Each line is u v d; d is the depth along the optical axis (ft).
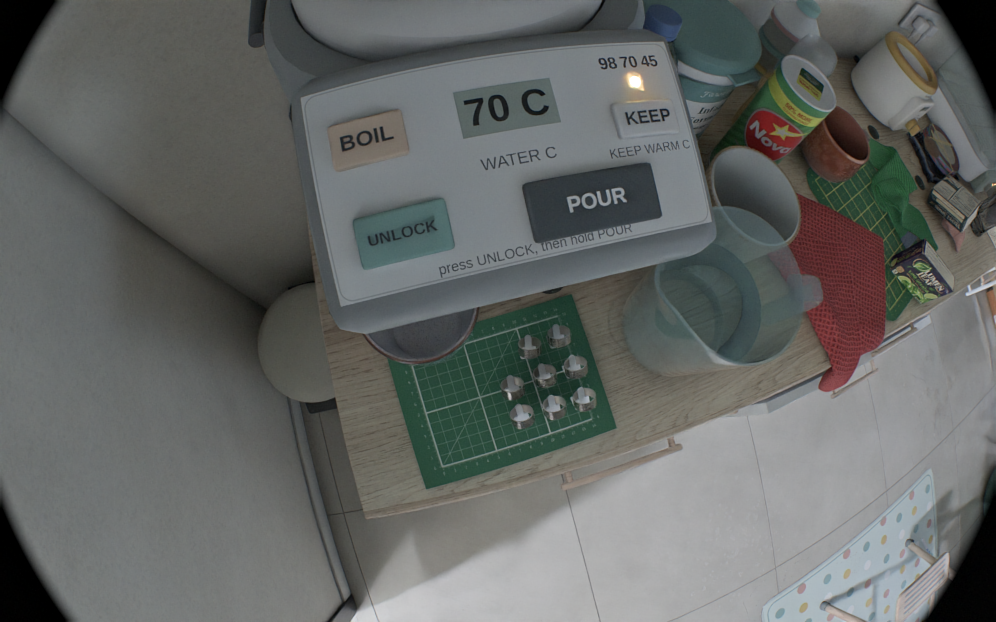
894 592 3.582
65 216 1.328
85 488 1.145
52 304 1.201
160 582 1.362
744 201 1.431
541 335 1.431
